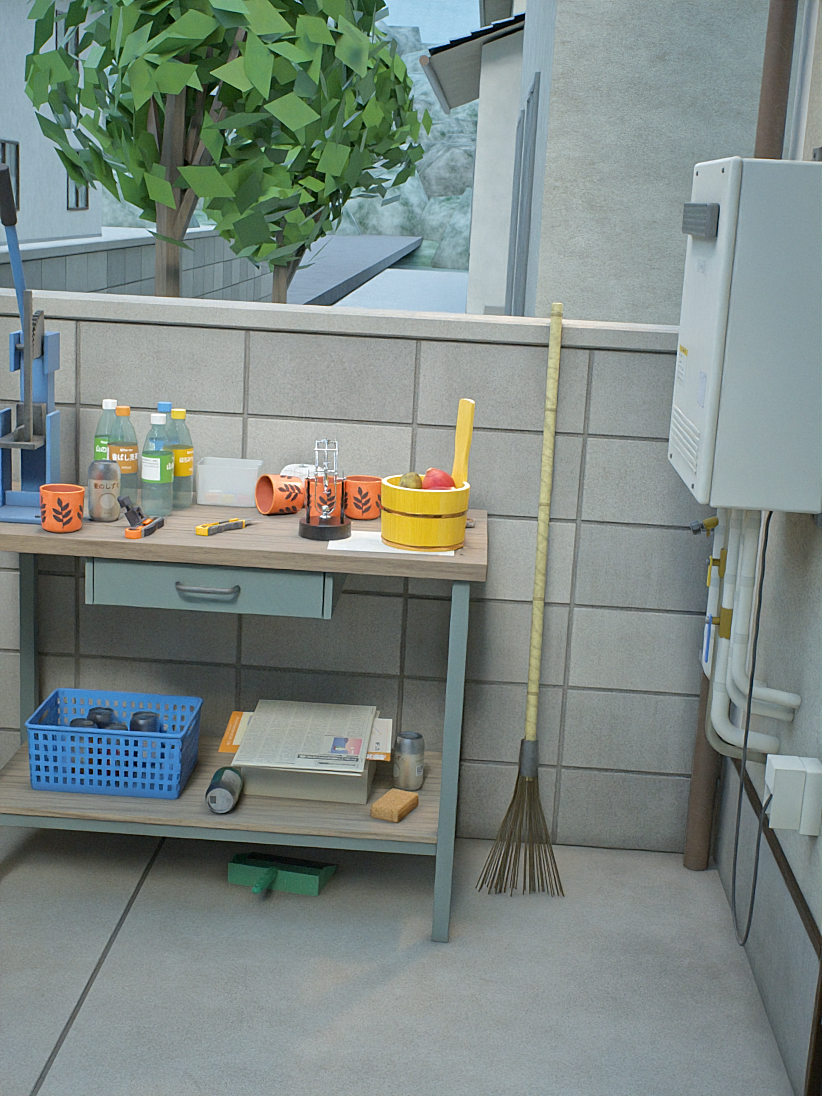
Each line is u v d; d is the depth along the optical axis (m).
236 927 3.165
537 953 3.122
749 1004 2.964
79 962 2.990
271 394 3.443
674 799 3.607
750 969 3.102
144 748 3.182
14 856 3.441
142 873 3.390
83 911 3.200
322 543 3.042
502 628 3.536
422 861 3.526
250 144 5.128
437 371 3.410
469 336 3.377
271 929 3.164
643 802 3.613
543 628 3.531
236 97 5.029
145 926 3.149
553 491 3.457
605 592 3.503
